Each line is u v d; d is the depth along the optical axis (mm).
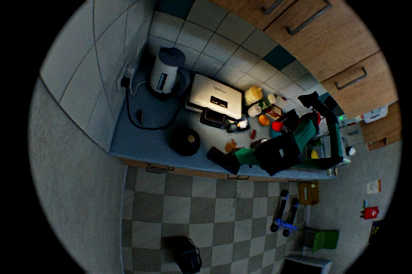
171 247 1229
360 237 1222
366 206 1383
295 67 731
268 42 608
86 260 201
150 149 612
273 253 1805
